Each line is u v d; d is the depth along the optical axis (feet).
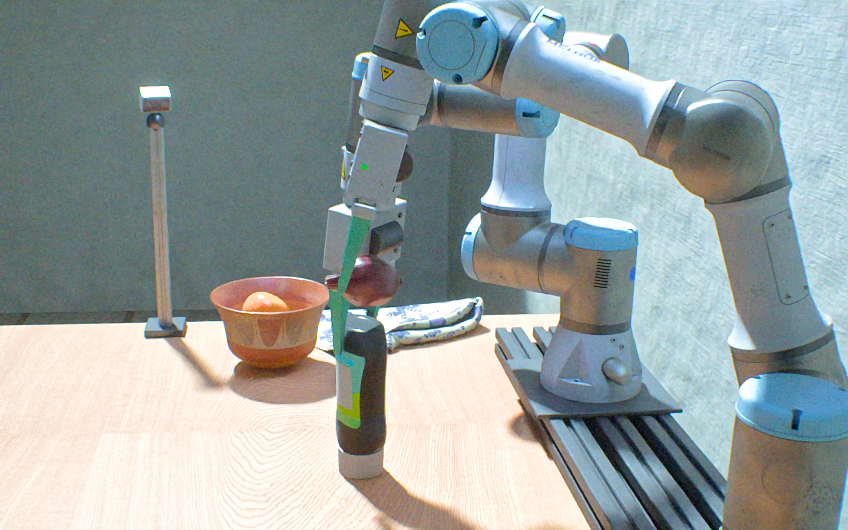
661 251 5.893
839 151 3.937
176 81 12.618
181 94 12.669
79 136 12.665
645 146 2.617
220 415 4.454
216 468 3.994
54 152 12.684
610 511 3.462
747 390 2.644
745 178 2.531
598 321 4.231
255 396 4.653
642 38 6.116
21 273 13.059
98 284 13.217
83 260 13.107
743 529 2.657
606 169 6.875
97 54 12.415
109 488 3.819
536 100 2.727
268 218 13.233
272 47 12.637
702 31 5.227
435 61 2.683
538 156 4.346
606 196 6.888
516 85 2.703
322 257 13.460
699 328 5.361
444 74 2.683
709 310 5.228
